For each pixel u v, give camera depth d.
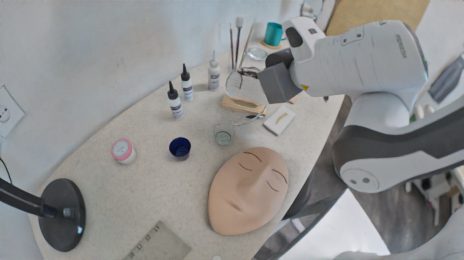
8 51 0.073
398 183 0.113
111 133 0.356
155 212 0.275
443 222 0.787
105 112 0.358
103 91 0.321
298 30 0.188
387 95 0.147
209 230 0.271
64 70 0.208
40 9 0.094
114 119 0.380
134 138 0.358
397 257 0.150
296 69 0.218
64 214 0.198
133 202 0.278
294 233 0.917
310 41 0.189
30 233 0.161
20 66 0.112
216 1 0.411
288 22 0.191
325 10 1.572
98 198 0.265
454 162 0.051
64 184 0.240
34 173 0.214
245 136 0.395
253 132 0.404
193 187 0.314
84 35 0.205
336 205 0.406
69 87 0.237
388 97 0.144
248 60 0.585
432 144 0.068
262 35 0.753
